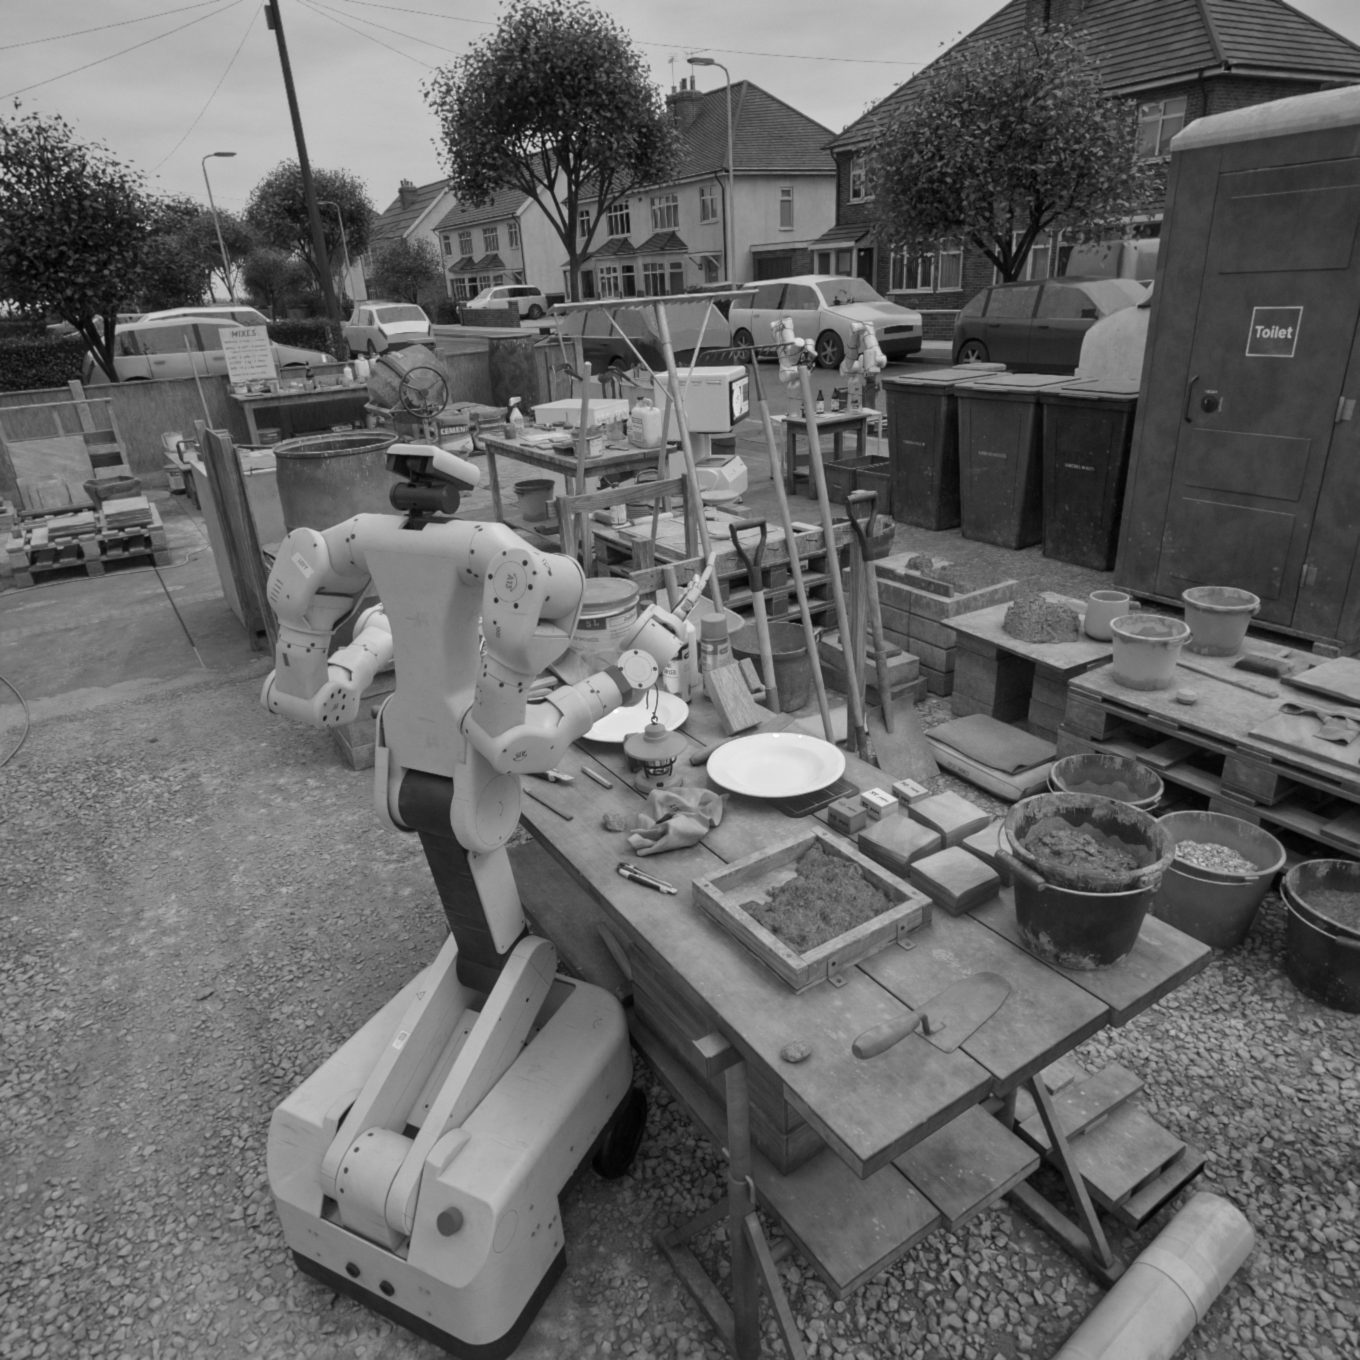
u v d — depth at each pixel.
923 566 4.365
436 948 2.757
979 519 6.285
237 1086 2.311
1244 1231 1.742
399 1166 1.628
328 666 1.846
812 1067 1.252
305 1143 1.724
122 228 11.368
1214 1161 1.985
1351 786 2.484
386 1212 1.605
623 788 1.962
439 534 1.501
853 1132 1.155
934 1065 1.244
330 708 1.729
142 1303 1.833
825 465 7.601
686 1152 2.069
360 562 1.584
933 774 3.497
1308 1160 1.971
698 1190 1.980
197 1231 1.968
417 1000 1.832
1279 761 2.657
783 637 4.262
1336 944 2.268
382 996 2.584
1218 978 2.464
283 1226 1.777
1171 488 4.665
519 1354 1.704
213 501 4.872
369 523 1.571
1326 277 3.892
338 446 3.794
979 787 3.417
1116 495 5.381
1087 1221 1.762
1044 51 15.052
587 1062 1.816
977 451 6.120
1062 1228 1.830
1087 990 1.358
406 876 3.104
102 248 11.067
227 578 5.489
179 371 16.090
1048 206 16.458
